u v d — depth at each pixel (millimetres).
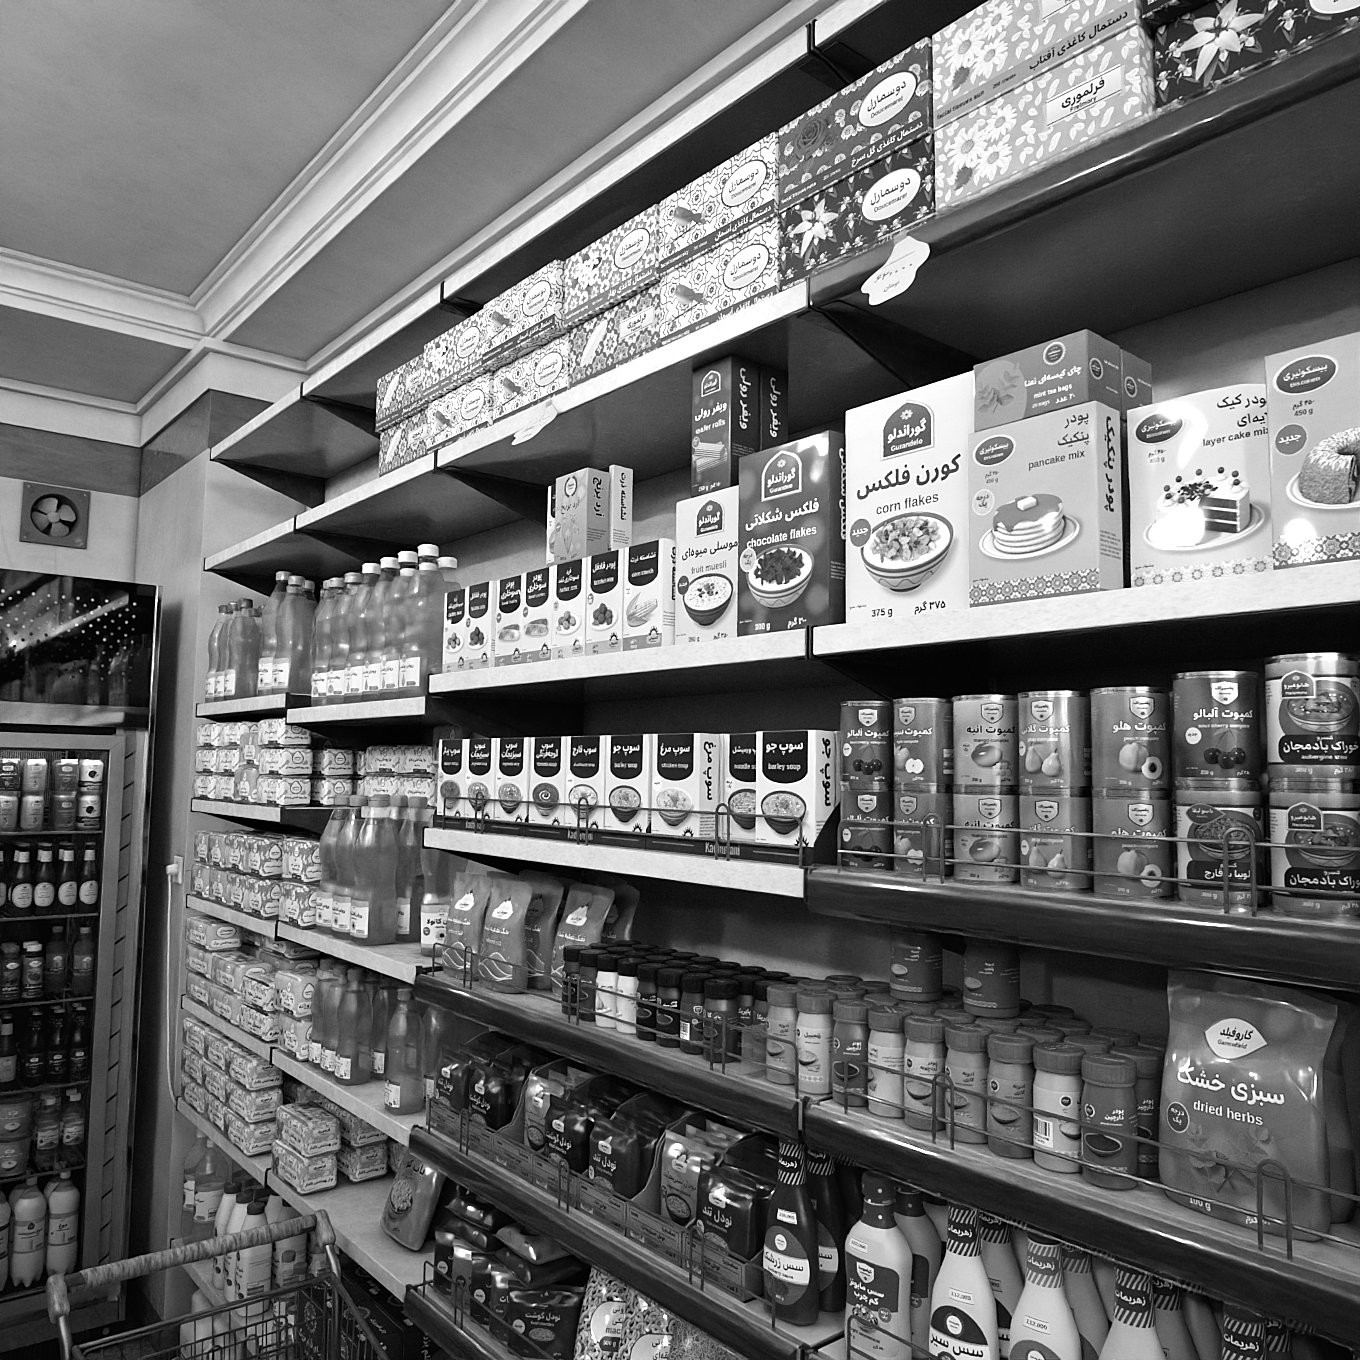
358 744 2780
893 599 1271
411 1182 2200
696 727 2032
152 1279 3504
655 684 1788
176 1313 3409
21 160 2803
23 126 2651
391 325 2343
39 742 3380
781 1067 1351
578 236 1895
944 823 1208
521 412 1892
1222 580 946
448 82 2367
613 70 2198
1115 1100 1021
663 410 1770
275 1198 2851
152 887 3789
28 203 3022
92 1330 3493
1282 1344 950
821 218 1380
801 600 1361
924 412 1254
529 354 1932
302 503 3491
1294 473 923
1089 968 1400
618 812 1635
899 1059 1228
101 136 2693
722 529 1514
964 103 1214
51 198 2994
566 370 1835
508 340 1938
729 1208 1407
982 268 1255
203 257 3340
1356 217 1121
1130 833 1020
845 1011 1275
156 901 3739
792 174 1422
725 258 1521
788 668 1480
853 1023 1270
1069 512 1081
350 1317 2271
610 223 1848
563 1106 1736
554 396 1858
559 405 1798
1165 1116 999
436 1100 1984
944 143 1235
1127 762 1026
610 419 1820
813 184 1390
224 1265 2824
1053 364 1106
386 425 2367
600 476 1765
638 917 2128
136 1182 3715
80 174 2870
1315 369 915
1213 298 1320
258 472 3407
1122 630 1047
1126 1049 1085
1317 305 1239
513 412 1961
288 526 2747
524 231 1927
